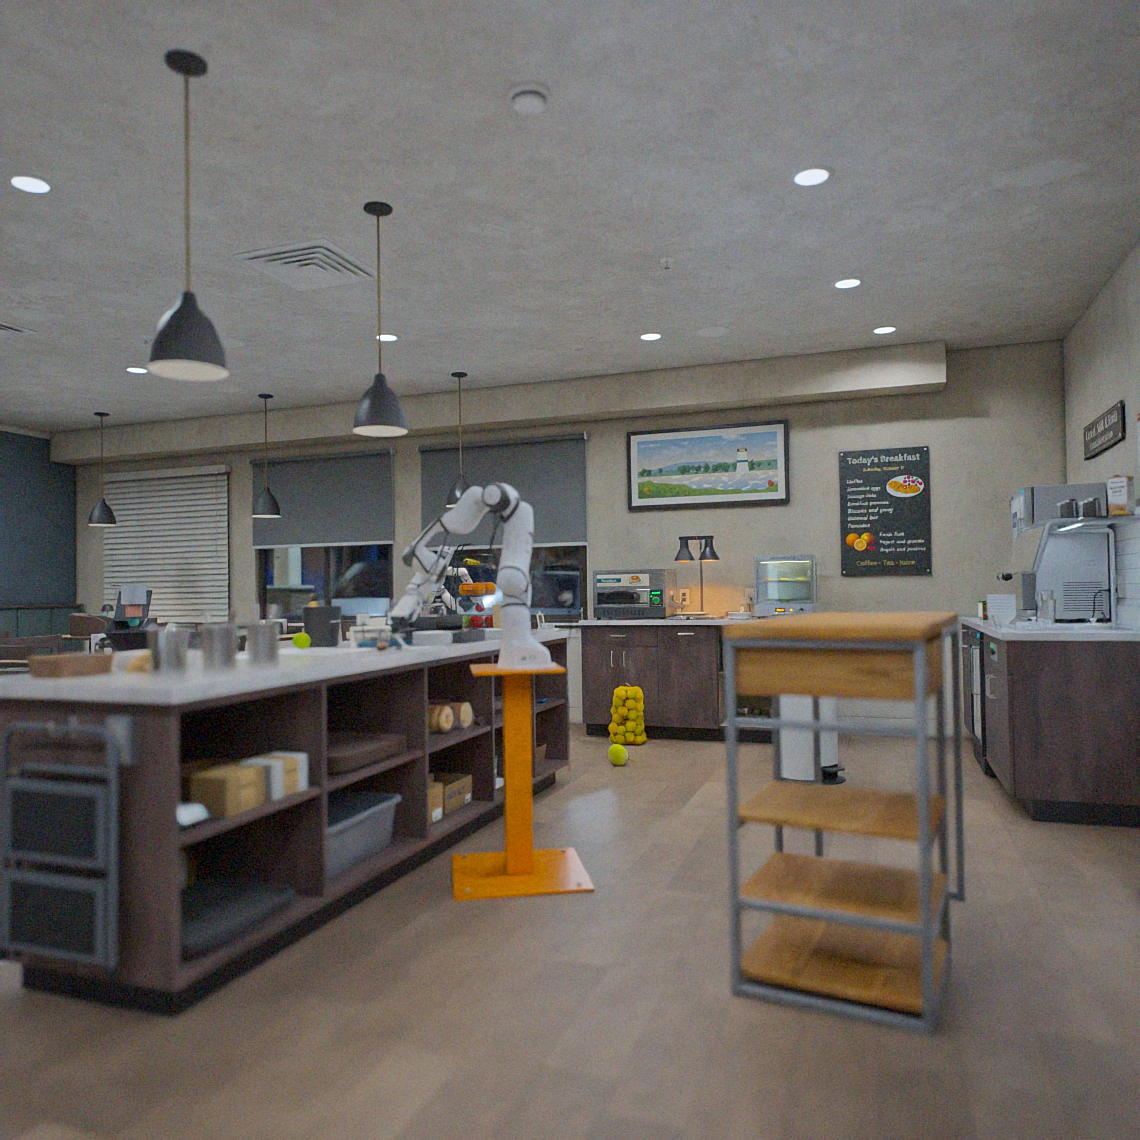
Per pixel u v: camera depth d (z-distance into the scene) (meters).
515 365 6.360
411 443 7.582
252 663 2.627
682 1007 2.227
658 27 2.559
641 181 3.523
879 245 4.224
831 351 6.107
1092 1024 2.109
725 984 2.352
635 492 6.859
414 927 2.787
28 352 5.829
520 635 3.271
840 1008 2.163
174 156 3.265
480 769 3.954
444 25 2.535
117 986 2.280
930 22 2.556
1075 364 5.540
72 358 5.991
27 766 2.274
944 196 3.703
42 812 2.212
